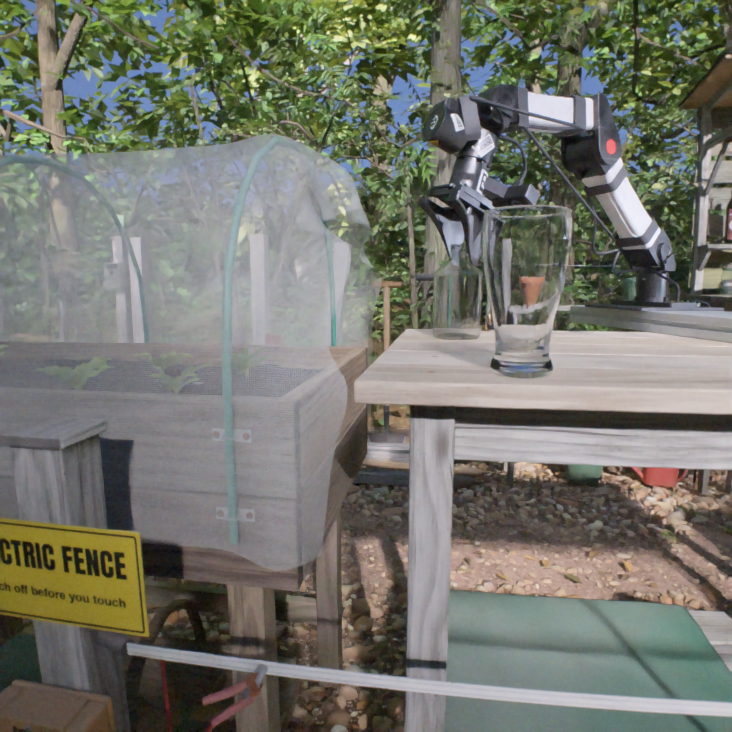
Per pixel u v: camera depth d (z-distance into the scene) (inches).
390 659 47.10
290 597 43.06
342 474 31.90
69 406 23.31
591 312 47.00
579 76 215.82
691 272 97.53
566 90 216.81
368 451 99.55
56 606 18.45
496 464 97.98
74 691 18.77
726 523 72.00
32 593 18.54
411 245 156.82
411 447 21.07
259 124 145.11
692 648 33.86
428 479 21.14
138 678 31.90
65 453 17.85
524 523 73.49
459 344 31.23
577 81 215.93
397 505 80.98
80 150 160.41
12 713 17.57
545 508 79.17
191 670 40.87
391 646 48.98
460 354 26.91
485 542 68.11
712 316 33.43
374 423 124.79
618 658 33.21
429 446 20.94
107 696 18.64
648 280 42.64
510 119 32.46
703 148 92.90
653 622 36.67
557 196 225.97
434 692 17.28
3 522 18.29
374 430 121.82
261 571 22.93
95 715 17.78
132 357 43.13
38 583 18.43
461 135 31.53
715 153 93.89
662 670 31.94
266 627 24.69
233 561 23.07
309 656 47.72
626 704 16.30
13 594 18.70
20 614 18.79
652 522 73.74
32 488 18.04
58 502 17.94
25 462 17.93
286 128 164.16
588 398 18.24
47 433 17.75
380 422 124.54
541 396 18.49
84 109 212.94
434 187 32.73
